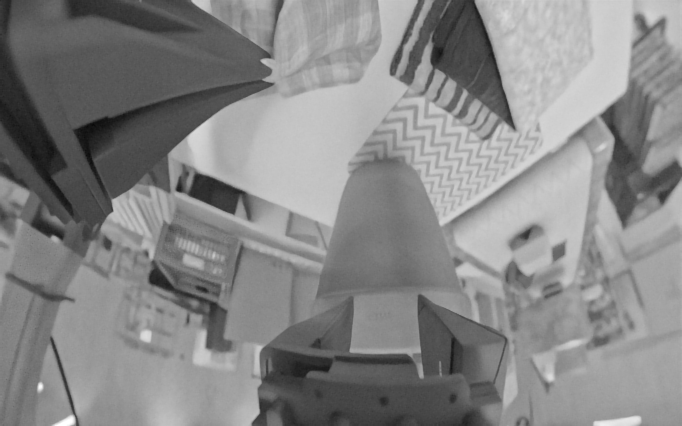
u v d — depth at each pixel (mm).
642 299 3161
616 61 116
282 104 249
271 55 88
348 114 259
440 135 267
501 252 497
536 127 224
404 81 196
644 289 3154
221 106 71
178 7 56
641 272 3360
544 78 133
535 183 304
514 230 400
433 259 209
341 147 301
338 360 65
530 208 329
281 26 78
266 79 81
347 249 241
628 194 648
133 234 1180
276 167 337
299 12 80
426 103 233
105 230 1024
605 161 204
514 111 169
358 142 293
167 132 56
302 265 1216
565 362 563
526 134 237
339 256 246
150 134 50
